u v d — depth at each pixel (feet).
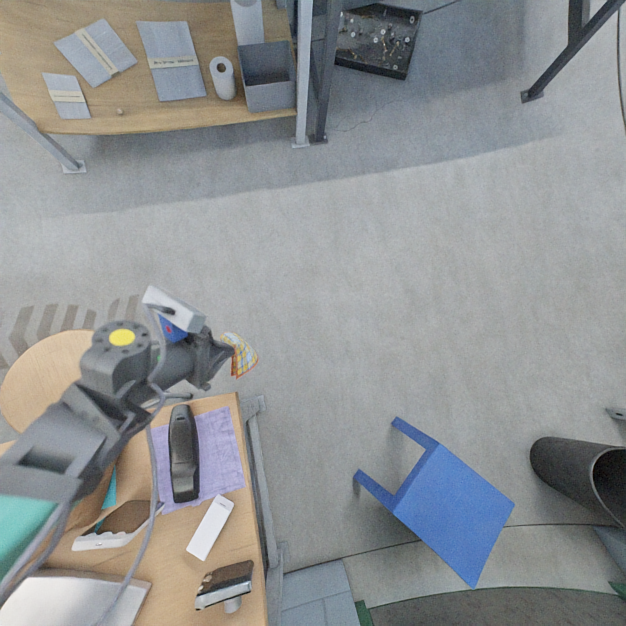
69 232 5.615
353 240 5.818
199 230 5.725
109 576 2.242
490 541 3.705
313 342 5.473
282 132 6.119
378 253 5.796
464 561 3.661
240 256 5.677
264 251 5.712
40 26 5.366
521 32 6.579
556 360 5.597
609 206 6.094
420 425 5.317
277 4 5.628
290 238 5.774
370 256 5.780
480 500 3.765
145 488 2.342
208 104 5.356
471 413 5.385
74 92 5.215
